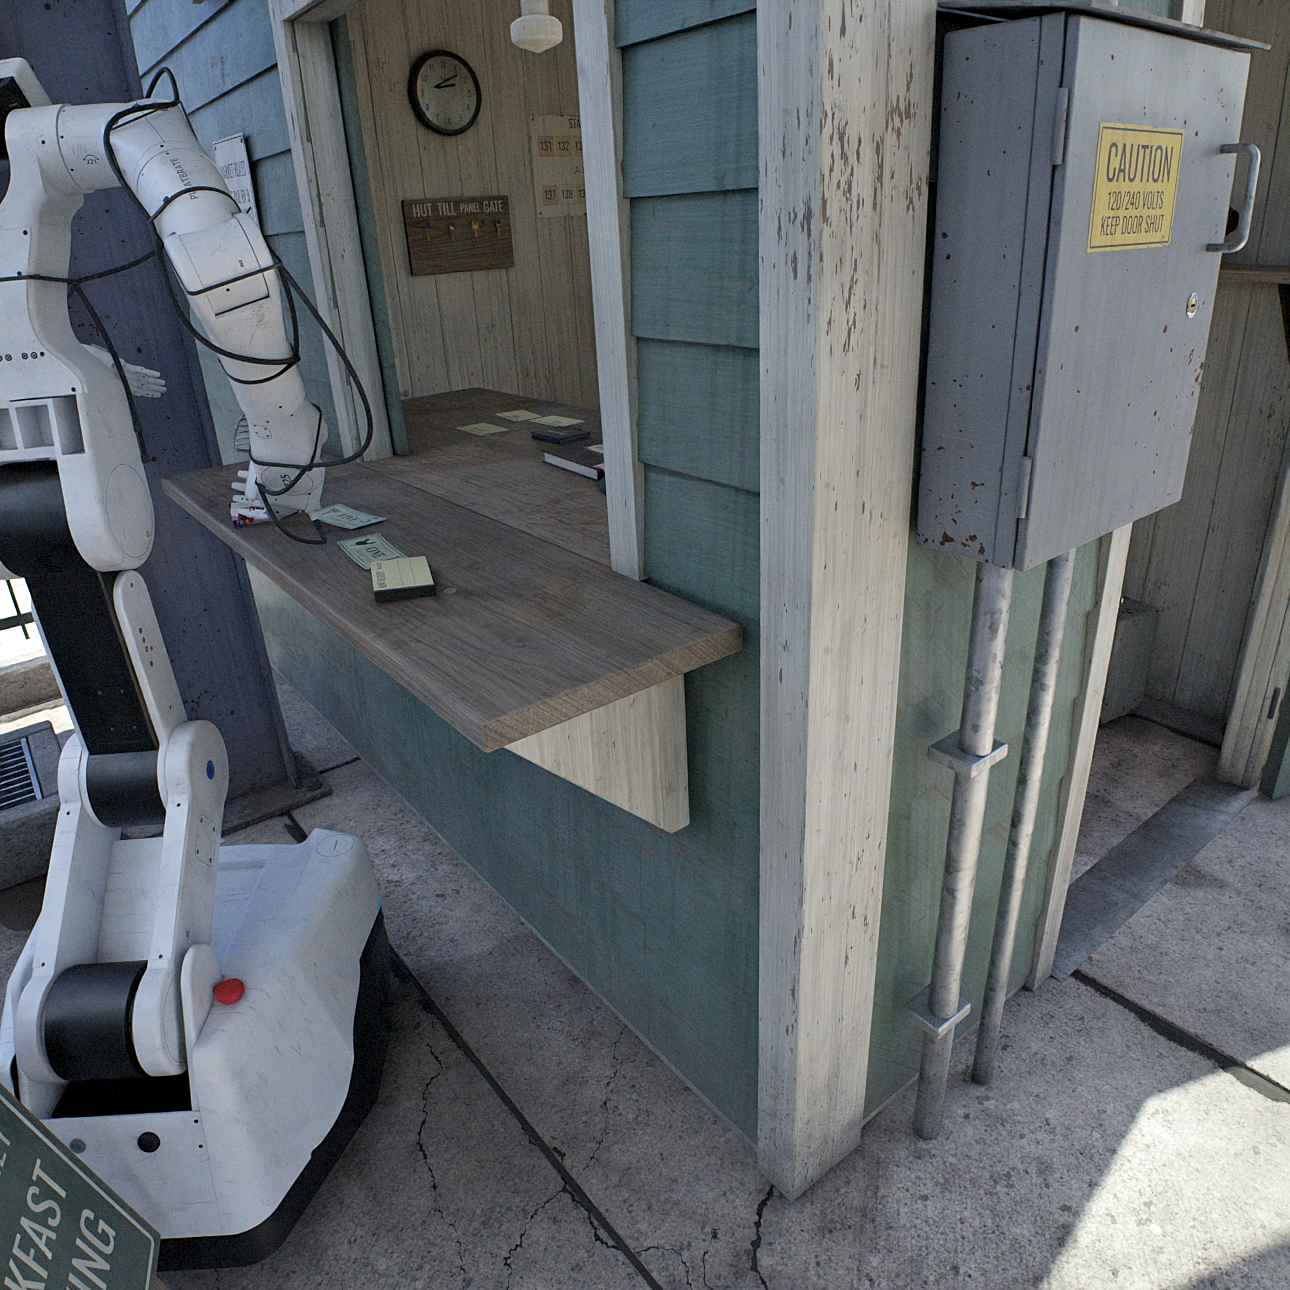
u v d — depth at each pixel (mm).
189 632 2218
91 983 1205
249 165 1946
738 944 1289
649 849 1419
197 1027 1230
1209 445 2355
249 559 1445
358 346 1824
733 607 1070
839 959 1216
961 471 956
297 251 1855
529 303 3406
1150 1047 1575
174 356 2015
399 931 1958
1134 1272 1229
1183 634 2559
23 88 1068
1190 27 808
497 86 3079
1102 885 1959
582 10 955
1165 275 939
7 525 1141
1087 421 925
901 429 959
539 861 1768
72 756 1339
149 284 1941
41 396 1123
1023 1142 1429
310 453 1170
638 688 986
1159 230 904
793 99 782
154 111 1014
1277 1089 1480
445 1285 1273
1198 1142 1401
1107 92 782
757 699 1090
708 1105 1528
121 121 1021
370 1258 1312
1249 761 2218
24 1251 938
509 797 1784
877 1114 1495
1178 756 2400
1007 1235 1294
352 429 1868
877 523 981
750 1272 1272
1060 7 738
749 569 1033
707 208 926
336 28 1602
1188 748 2432
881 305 884
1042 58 763
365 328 1821
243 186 1959
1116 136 809
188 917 1293
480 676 967
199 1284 1280
